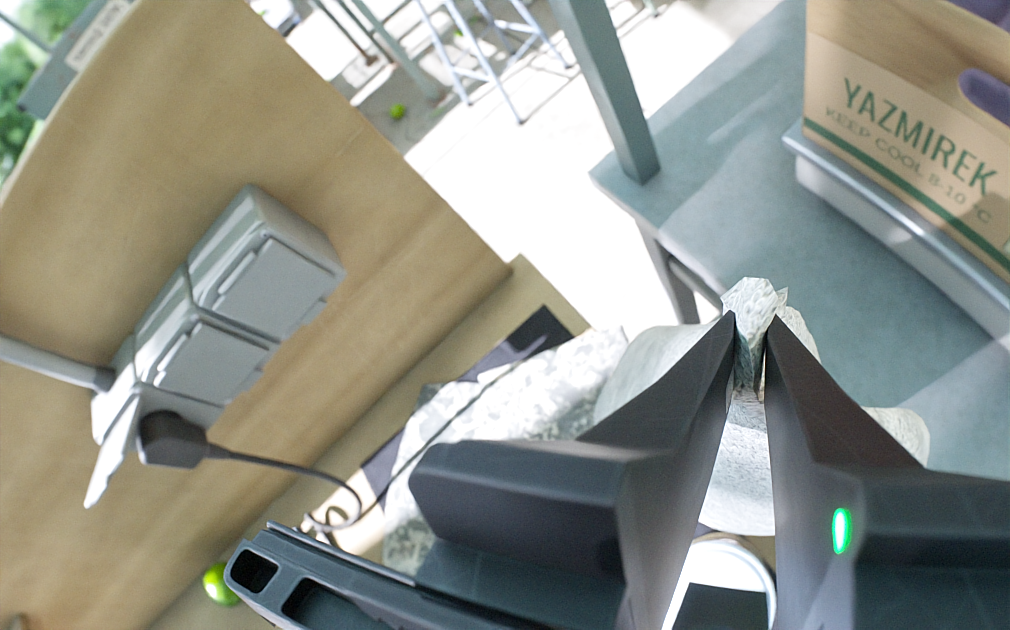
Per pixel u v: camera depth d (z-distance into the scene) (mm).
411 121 2037
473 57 2029
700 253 443
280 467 417
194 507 495
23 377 278
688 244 451
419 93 2093
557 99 1721
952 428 302
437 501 62
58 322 276
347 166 345
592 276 1414
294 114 295
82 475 368
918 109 232
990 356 303
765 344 113
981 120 196
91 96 210
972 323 317
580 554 56
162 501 457
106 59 203
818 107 313
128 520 442
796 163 430
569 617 55
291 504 569
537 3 1998
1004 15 277
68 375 278
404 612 57
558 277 1460
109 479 247
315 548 83
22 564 377
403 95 2141
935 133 233
